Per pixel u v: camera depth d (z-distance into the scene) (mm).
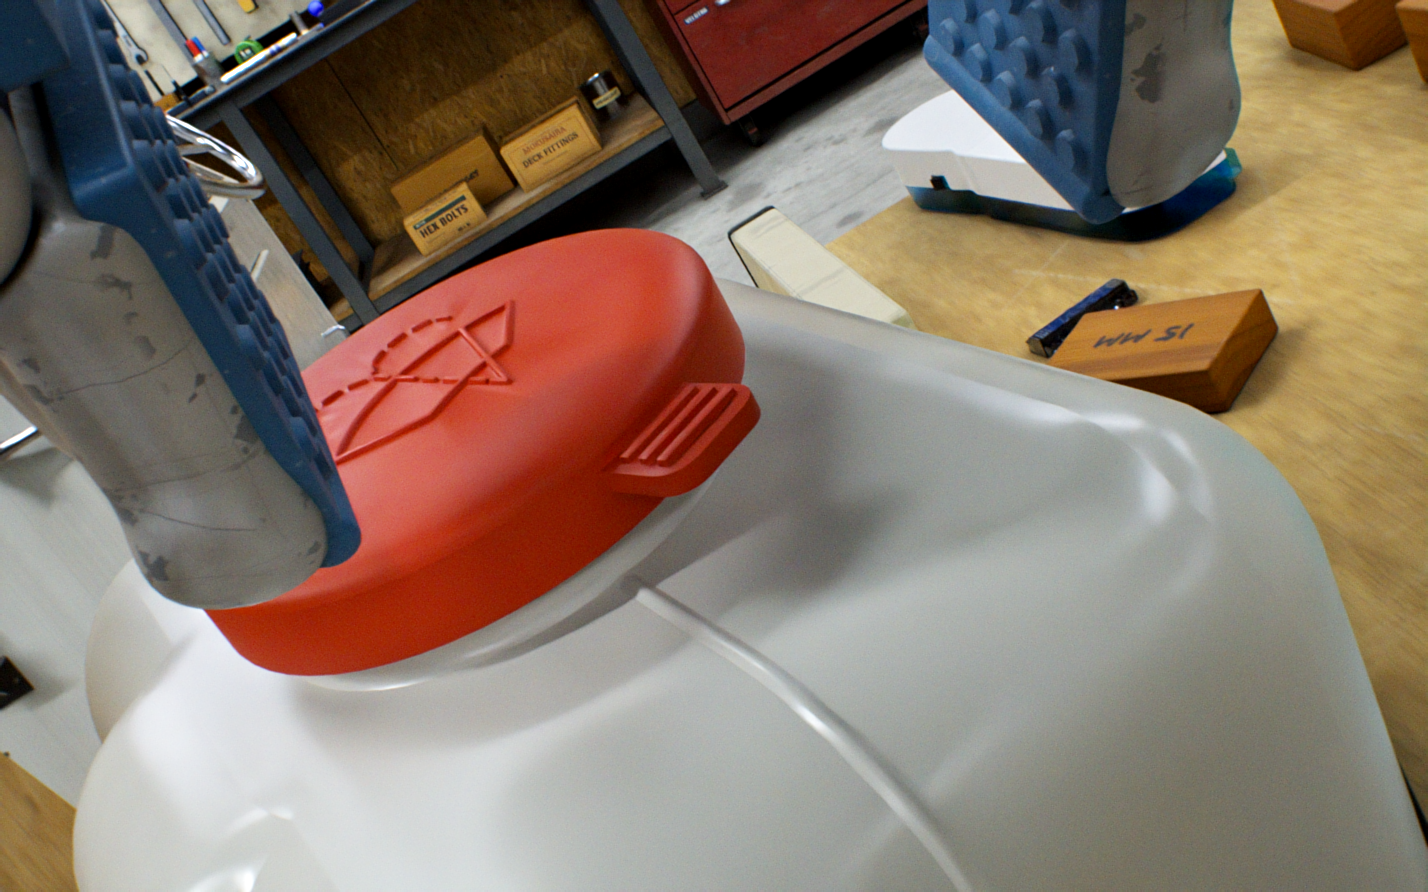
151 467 94
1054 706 107
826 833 102
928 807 103
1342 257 474
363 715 129
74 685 2191
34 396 89
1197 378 433
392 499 125
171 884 125
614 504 124
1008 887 104
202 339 90
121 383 89
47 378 88
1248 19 690
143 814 135
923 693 106
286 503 99
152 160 85
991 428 122
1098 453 116
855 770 104
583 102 4780
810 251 568
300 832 121
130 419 91
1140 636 109
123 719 150
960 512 116
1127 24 103
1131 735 108
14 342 85
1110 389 125
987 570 111
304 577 104
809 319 155
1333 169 526
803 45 4329
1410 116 530
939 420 127
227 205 2591
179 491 96
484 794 113
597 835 105
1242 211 535
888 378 136
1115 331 474
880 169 3721
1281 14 627
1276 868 117
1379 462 382
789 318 156
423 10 4620
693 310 133
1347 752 120
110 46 93
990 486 117
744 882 101
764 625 115
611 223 4615
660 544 130
